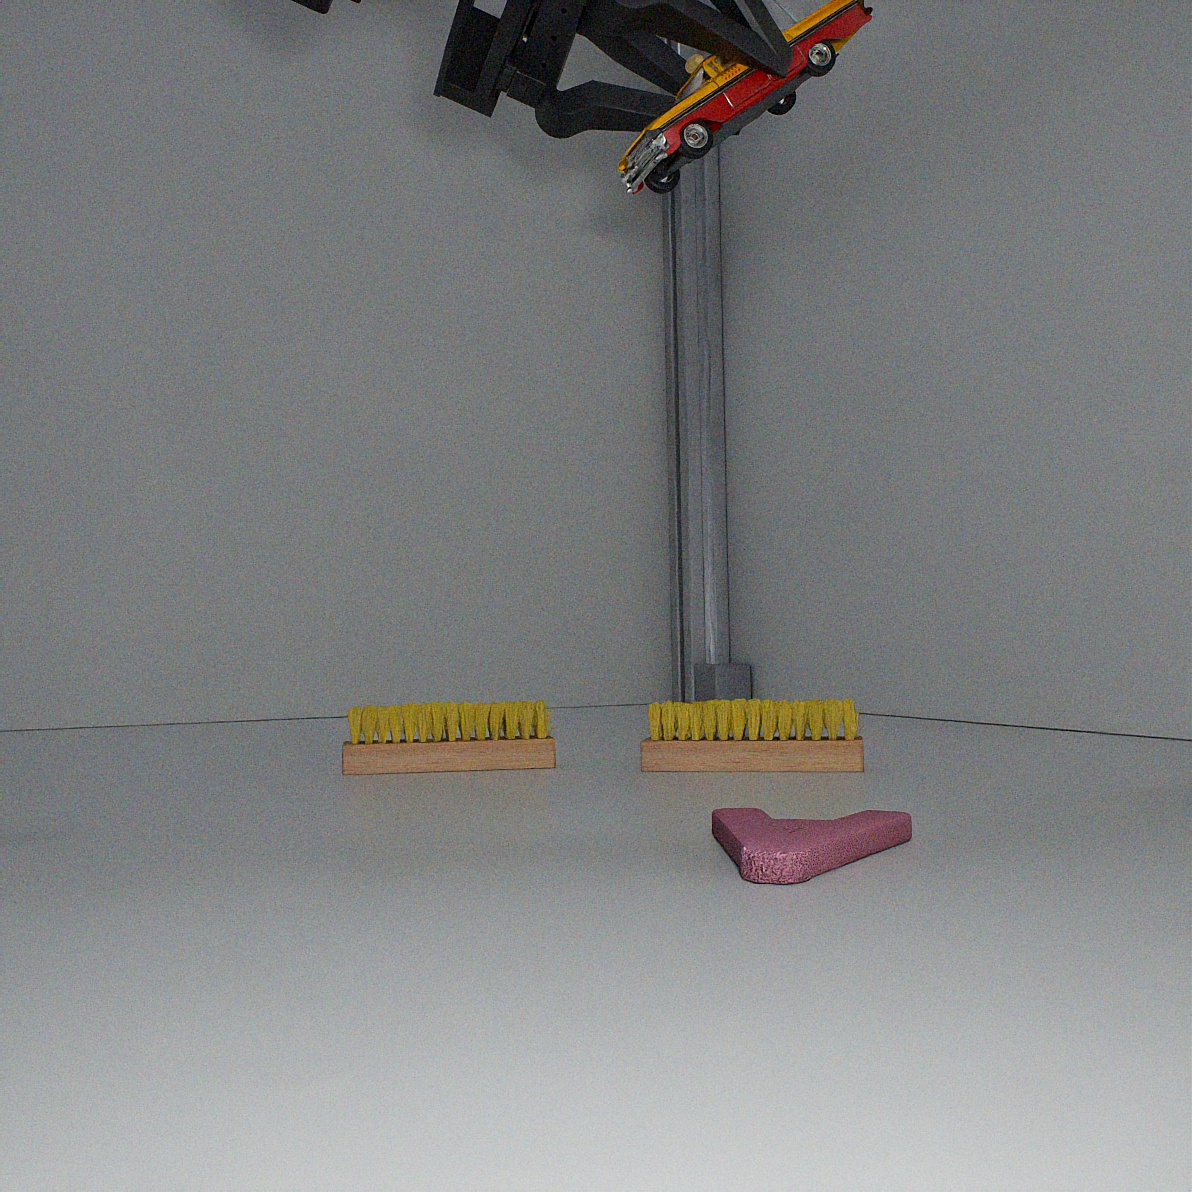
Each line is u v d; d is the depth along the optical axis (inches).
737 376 44.54
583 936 10.38
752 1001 8.45
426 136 42.94
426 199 42.86
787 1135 6.19
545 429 44.28
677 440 45.64
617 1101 6.68
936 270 34.63
